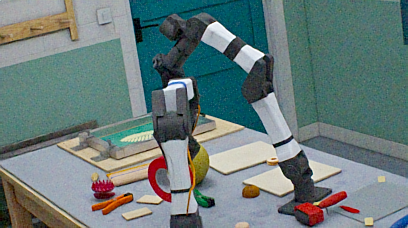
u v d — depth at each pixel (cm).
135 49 518.6
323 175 274.7
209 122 338.9
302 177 257.1
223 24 558.8
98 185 285.1
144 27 520.9
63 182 308.3
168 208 270.0
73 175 314.4
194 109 245.9
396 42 509.6
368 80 541.4
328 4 556.5
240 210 260.0
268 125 254.0
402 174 506.5
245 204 264.1
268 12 568.9
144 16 527.1
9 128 484.7
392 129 533.1
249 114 580.2
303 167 254.1
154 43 535.0
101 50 507.0
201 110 560.2
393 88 522.6
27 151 485.7
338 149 567.2
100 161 322.2
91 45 503.2
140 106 526.3
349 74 556.5
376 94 538.1
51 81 493.7
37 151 350.7
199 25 253.5
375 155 545.4
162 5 532.3
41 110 493.2
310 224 239.4
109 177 300.2
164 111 222.3
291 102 585.4
